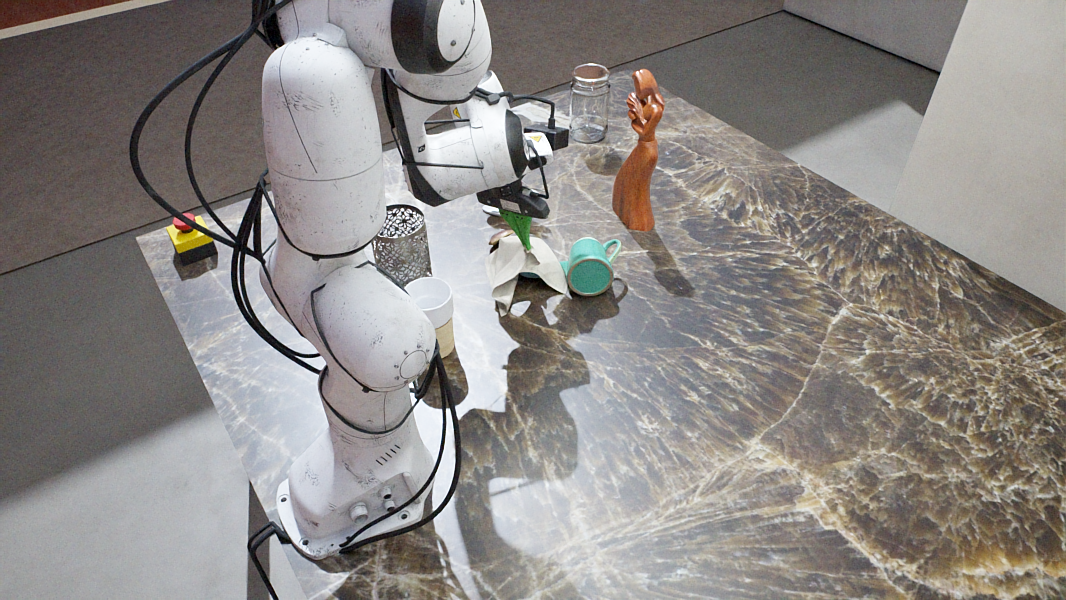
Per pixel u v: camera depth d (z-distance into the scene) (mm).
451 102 888
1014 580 937
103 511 1970
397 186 1623
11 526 1940
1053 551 965
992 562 956
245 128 3453
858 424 1124
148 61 4016
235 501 1986
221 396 1188
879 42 3952
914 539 982
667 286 1364
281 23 688
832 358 1225
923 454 1081
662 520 1011
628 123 1808
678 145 1728
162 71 3921
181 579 1824
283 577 1824
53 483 2037
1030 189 1321
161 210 2977
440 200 1074
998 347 1236
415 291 1216
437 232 1498
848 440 1102
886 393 1168
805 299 1332
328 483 960
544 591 940
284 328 1301
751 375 1201
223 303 1352
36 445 2134
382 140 3348
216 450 2110
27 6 4387
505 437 1118
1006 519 1001
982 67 1308
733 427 1124
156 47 4150
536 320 1304
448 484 1059
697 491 1043
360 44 675
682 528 1001
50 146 3368
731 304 1325
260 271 867
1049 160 1275
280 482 1067
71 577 1832
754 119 3444
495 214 1535
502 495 1044
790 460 1078
